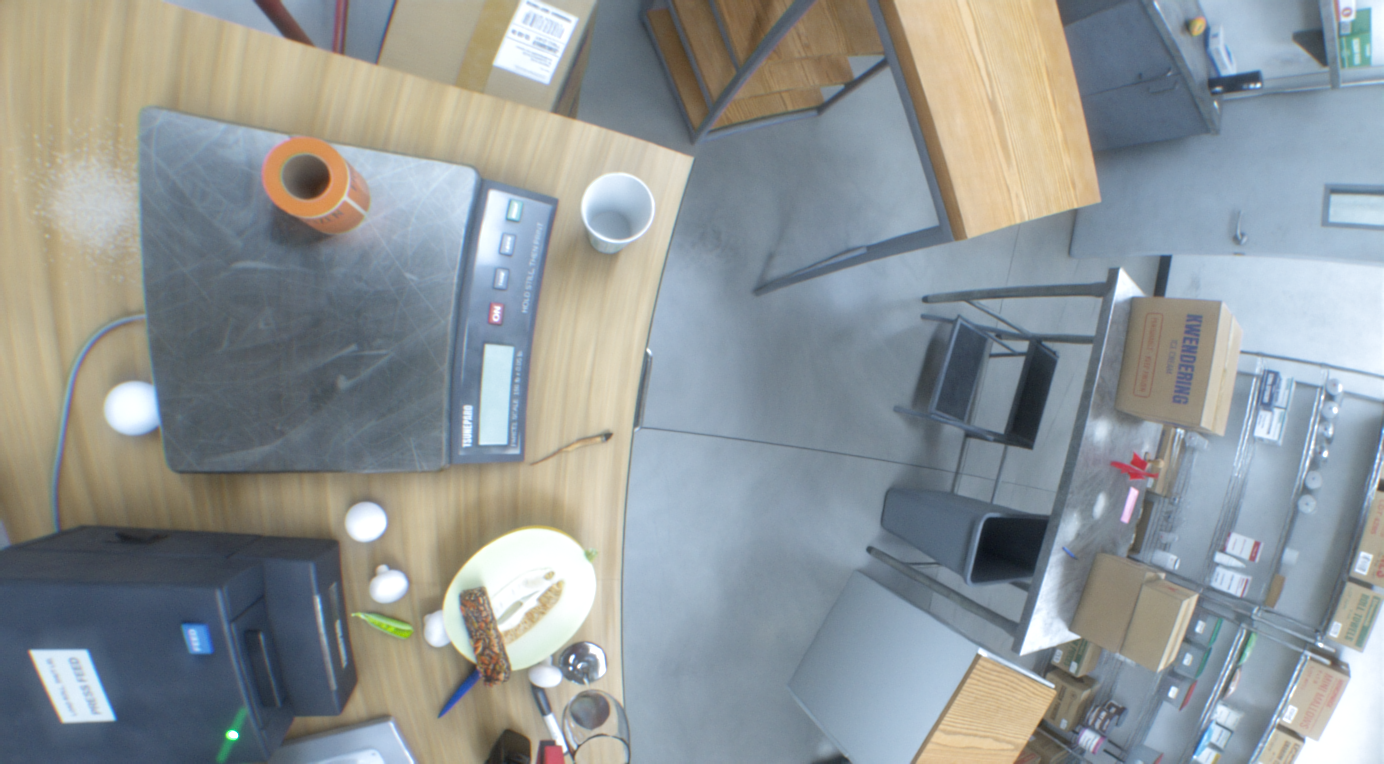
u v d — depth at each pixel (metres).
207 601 0.166
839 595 2.065
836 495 1.883
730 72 0.838
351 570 0.340
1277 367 2.464
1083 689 3.230
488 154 0.304
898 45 0.504
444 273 0.297
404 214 0.247
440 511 0.407
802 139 1.244
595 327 0.471
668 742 1.700
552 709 0.572
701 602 1.634
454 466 0.406
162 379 0.141
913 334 1.852
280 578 0.242
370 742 0.373
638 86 0.865
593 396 0.500
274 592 0.239
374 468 0.306
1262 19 0.983
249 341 0.186
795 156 1.259
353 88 0.185
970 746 1.709
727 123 1.032
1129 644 1.466
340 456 0.277
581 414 0.497
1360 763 2.053
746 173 1.189
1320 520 2.327
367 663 0.370
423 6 0.280
